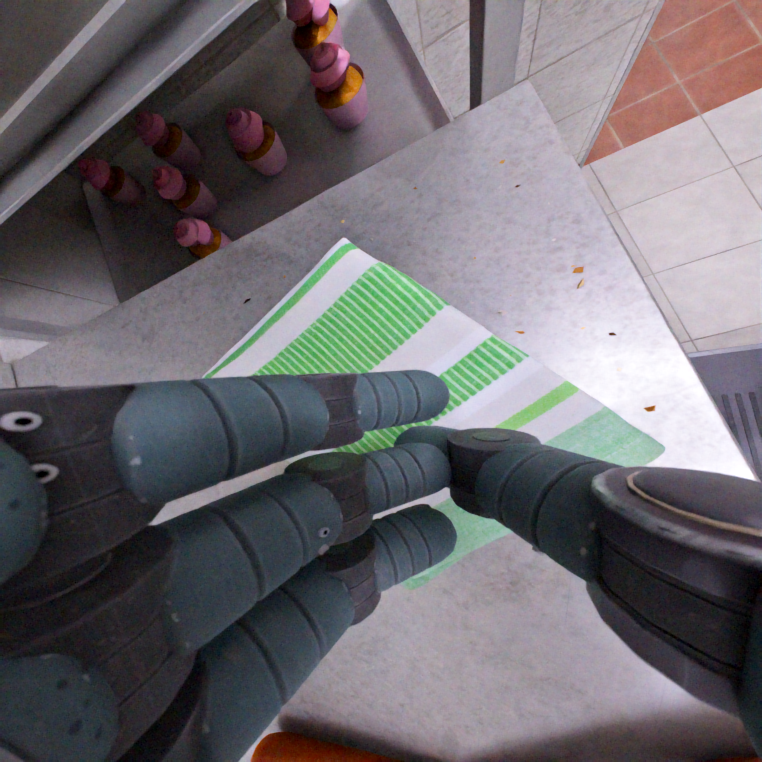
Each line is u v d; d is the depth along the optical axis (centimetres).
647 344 14.0
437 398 8.8
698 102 81.4
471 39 17.4
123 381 26.3
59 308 40.5
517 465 7.5
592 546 5.3
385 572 8.6
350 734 19.5
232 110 32.7
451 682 17.3
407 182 17.6
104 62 16.2
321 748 19.0
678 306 83.6
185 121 43.9
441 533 9.9
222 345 22.5
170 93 44.4
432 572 15.5
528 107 15.4
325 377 6.9
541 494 6.4
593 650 14.9
